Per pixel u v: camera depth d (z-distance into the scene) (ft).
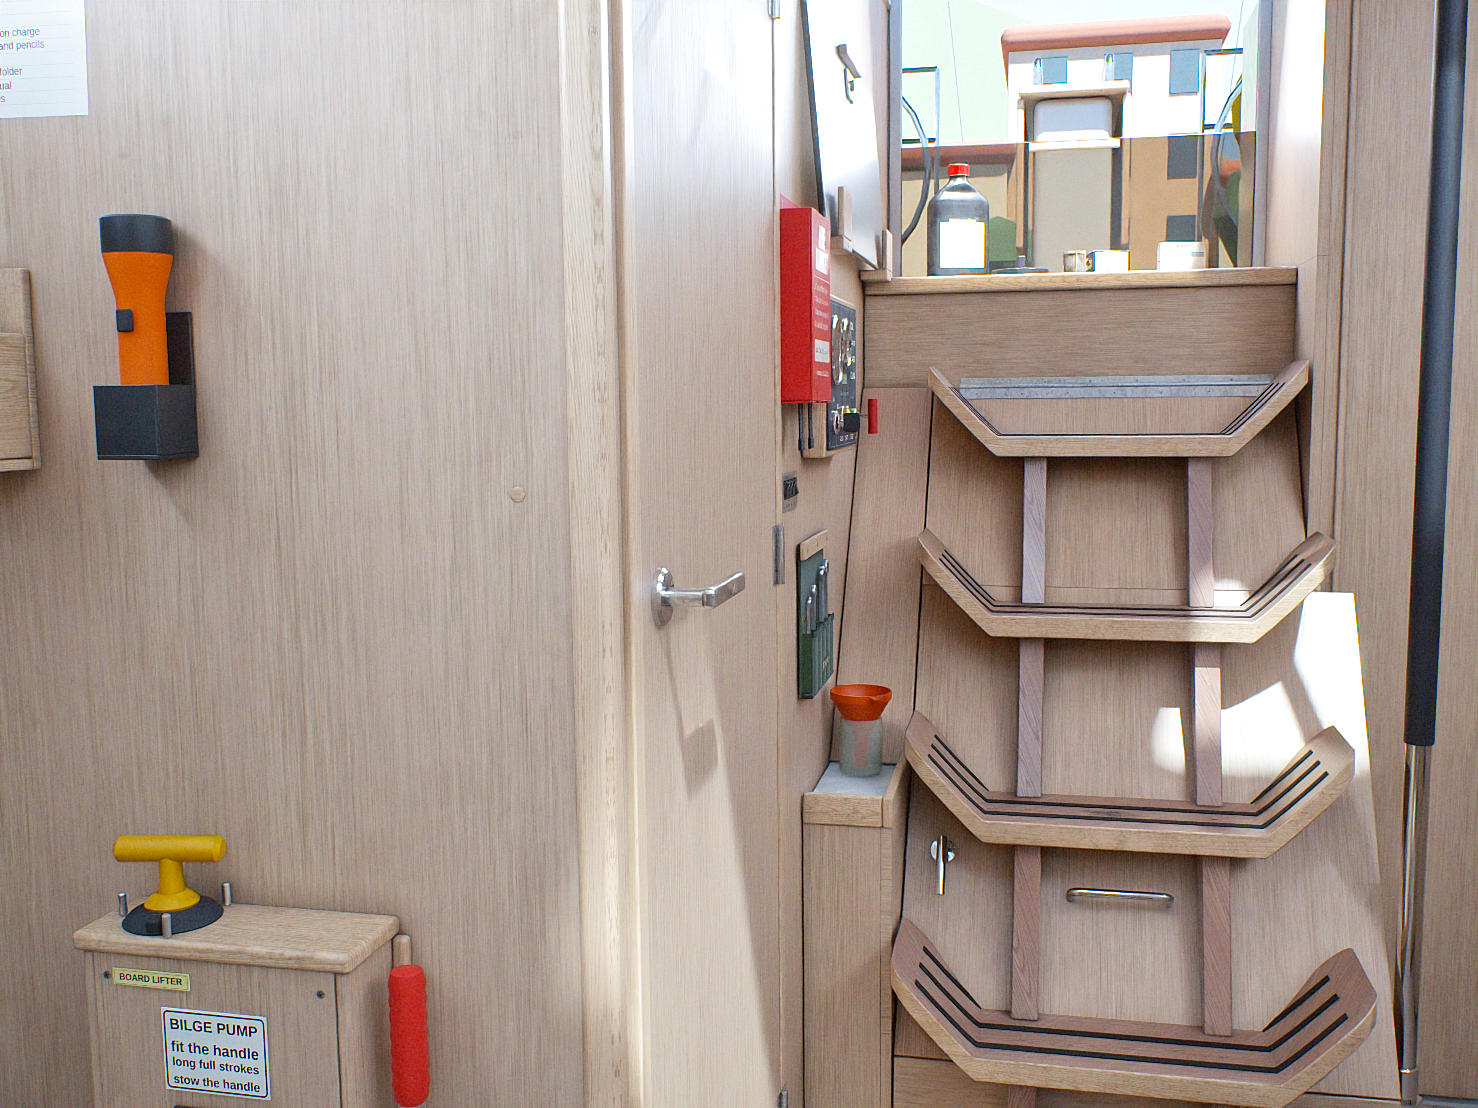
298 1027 3.640
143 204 3.781
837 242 6.488
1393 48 7.110
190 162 3.736
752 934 5.431
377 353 3.680
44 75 3.801
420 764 3.789
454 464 3.668
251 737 3.894
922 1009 6.170
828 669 6.804
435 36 3.548
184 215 3.758
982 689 7.399
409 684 3.769
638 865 3.869
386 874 3.850
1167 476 7.784
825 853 6.583
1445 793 7.462
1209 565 7.348
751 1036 5.440
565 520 3.618
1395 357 7.273
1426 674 6.166
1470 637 7.347
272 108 3.667
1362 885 6.581
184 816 3.971
